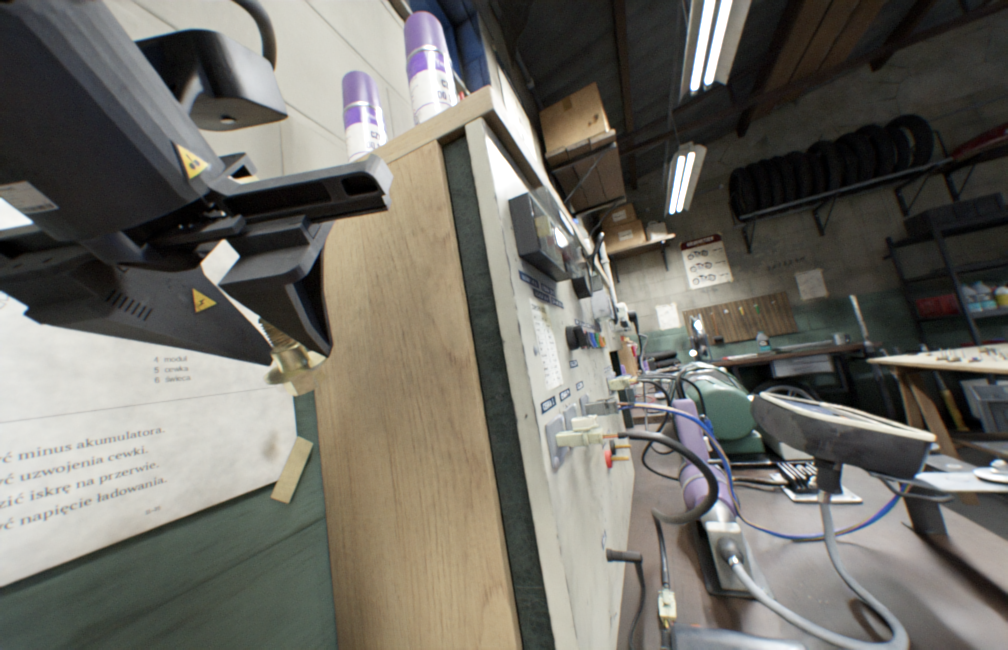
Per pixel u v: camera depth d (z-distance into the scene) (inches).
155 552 8.92
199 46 5.33
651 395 66.10
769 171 126.82
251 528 10.99
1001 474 11.33
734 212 147.33
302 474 12.86
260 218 4.94
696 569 15.70
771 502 20.54
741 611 12.95
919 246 124.94
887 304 127.76
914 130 111.20
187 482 9.66
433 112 13.25
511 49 69.98
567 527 10.10
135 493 8.69
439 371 11.23
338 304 13.47
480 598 10.17
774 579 14.30
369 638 11.90
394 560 11.61
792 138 143.39
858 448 12.11
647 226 165.36
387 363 12.22
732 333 147.63
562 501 10.19
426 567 11.04
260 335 7.37
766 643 9.49
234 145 13.15
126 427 8.79
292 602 11.65
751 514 19.57
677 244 159.39
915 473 11.56
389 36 25.93
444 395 11.10
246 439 11.23
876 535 16.02
